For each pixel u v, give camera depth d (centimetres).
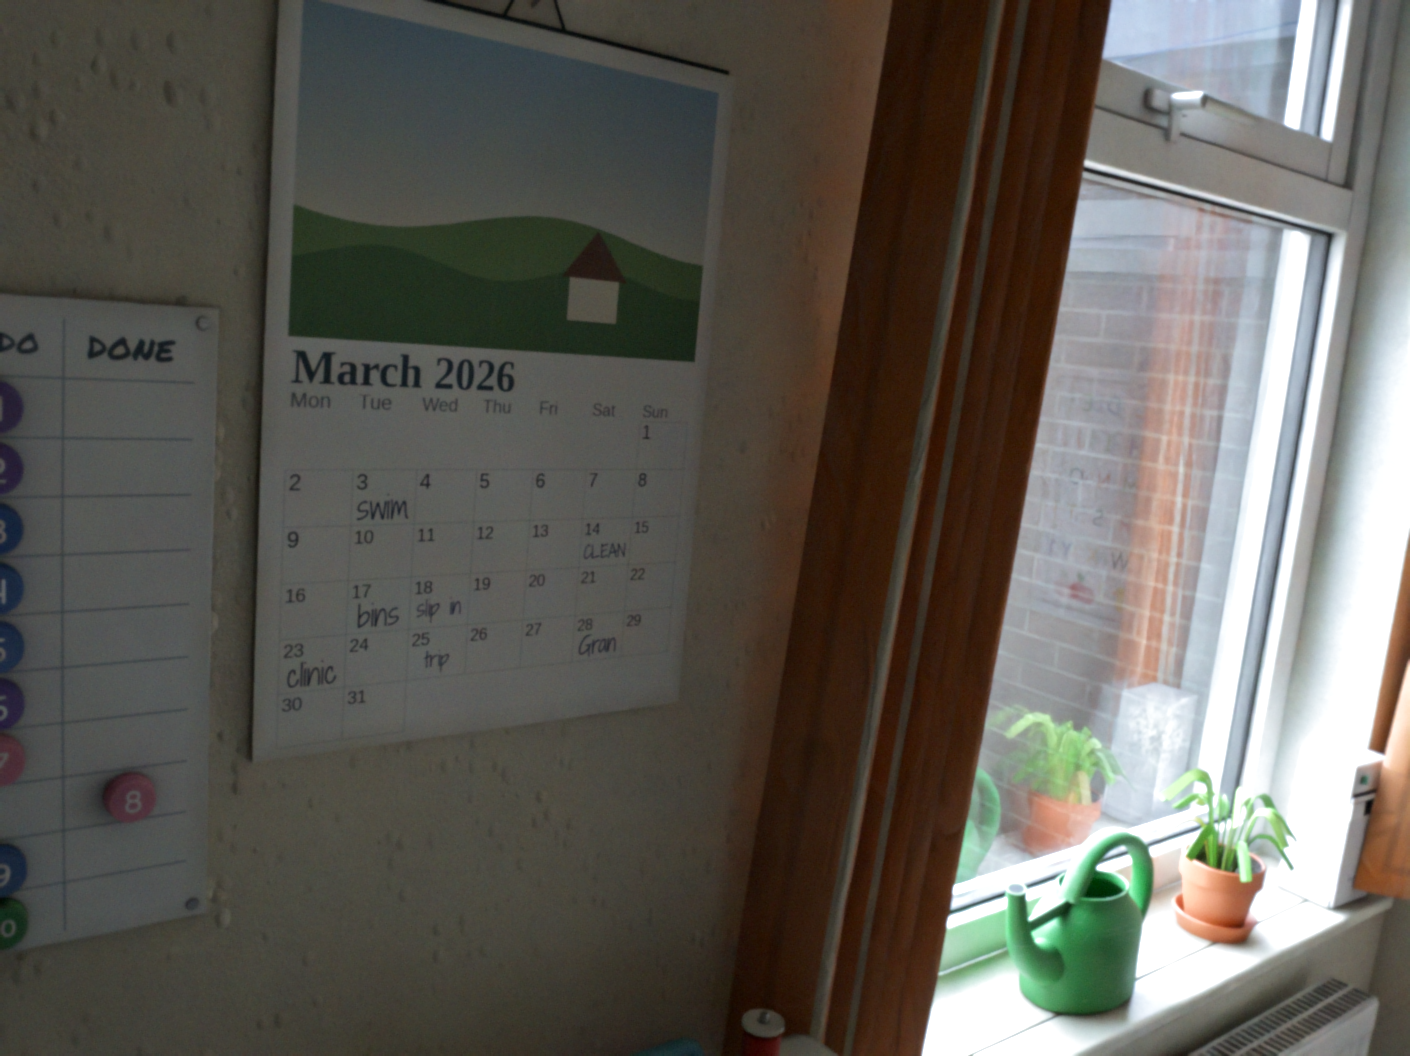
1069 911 128.4
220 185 62.7
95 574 61.8
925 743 88.4
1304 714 171.5
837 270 89.7
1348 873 158.9
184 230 62.1
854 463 83.2
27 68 56.4
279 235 64.5
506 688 78.4
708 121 79.7
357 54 65.2
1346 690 166.7
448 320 71.3
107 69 58.5
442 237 70.1
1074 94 82.1
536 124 72.3
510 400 74.7
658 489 82.8
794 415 89.8
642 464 81.6
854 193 89.3
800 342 88.8
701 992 95.1
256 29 62.3
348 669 71.5
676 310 81.0
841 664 85.0
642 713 86.3
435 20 67.4
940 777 90.6
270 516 67.0
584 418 78.2
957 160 76.7
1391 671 164.5
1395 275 159.8
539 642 79.3
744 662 91.3
